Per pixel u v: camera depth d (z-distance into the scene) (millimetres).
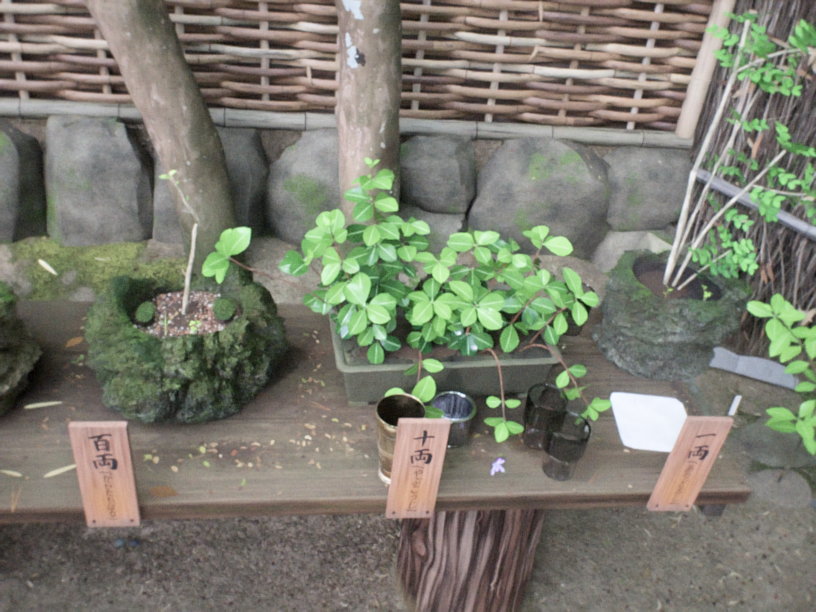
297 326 1748
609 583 2043
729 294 1642
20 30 2240
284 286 2403
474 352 1518
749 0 2419
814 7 2311
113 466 1204
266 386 1562
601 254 2771
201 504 1294
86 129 2297
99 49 2316
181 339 1355
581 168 2536
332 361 1652
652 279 1717
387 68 2077
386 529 2126
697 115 2607
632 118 2622
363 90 2103
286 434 1450
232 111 2444
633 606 1991
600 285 2709
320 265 2474
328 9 2308
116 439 1173
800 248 2637
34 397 1472
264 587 1938
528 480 1409
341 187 2293
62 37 2281
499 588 1752
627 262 1720
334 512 1344
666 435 1548
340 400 1547
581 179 2545
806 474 2474
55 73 2350
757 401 2717
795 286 2695
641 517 2250
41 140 2421
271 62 2418
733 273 1633
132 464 1213
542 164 2558
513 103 2600
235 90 2426
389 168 2259
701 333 1618
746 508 2324
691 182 1559
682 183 2618
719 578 2091
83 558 1964
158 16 1928
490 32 2454
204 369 1373
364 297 1359
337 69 2414
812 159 2518
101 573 1927
